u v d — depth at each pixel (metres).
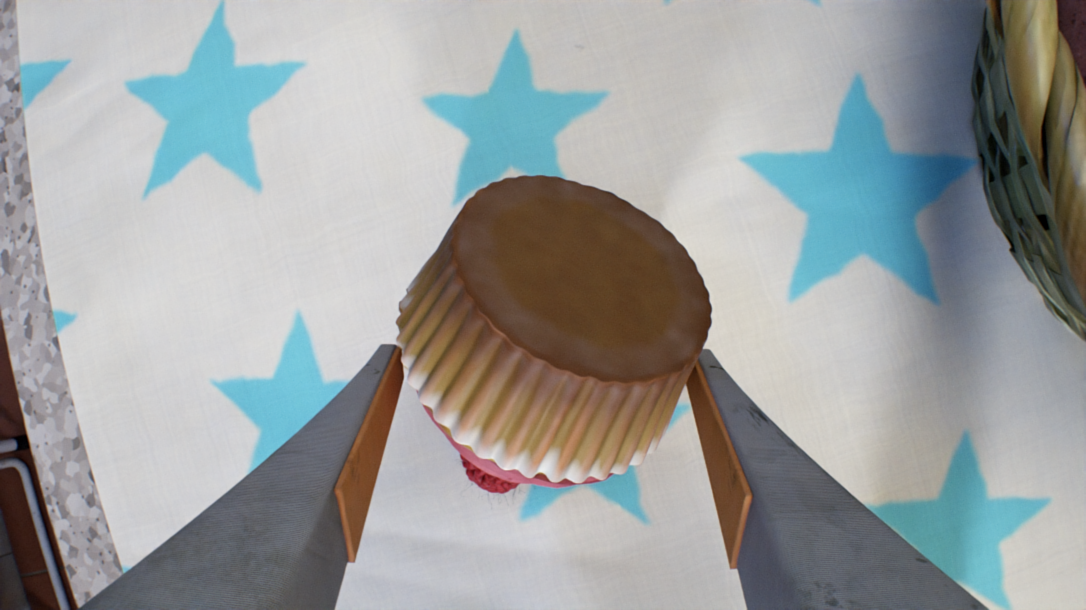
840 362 0.187
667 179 0.195
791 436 0.188
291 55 0.210
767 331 0.190
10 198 0.224
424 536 0.200
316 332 0.206
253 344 0.208
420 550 0.200
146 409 0.212
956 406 0.183
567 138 0.199
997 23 0.105
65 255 0.218
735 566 0.117
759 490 0.110
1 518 1.221
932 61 0.187
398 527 0.201
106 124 0.218
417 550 0.200
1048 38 0.096
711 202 0.193
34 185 0.221
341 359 0.205
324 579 0.103
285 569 0.092
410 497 0.201
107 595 0.084
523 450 0.135
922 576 0.090
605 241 0.150
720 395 0.138
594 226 0.152
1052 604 0.177
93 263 0.217
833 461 0.187
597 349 0.129
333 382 0.205
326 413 0.130
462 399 0.134
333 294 0.206
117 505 0.213
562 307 0.133
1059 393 0.179
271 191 0.209
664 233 0.158
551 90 0.200
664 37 0.196
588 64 0.199
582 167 0.198
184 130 0.214
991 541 0.180
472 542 0.198
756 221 0.192
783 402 0.189
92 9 0.221
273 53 0.211
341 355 0.205
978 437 0.182
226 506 0.103
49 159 0.221
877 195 0.188
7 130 0.225
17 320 0.221
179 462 0.210
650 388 0.130
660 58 0.196
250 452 0.207
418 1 0.206
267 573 0.091
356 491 0.119
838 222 0.189
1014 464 0.180
